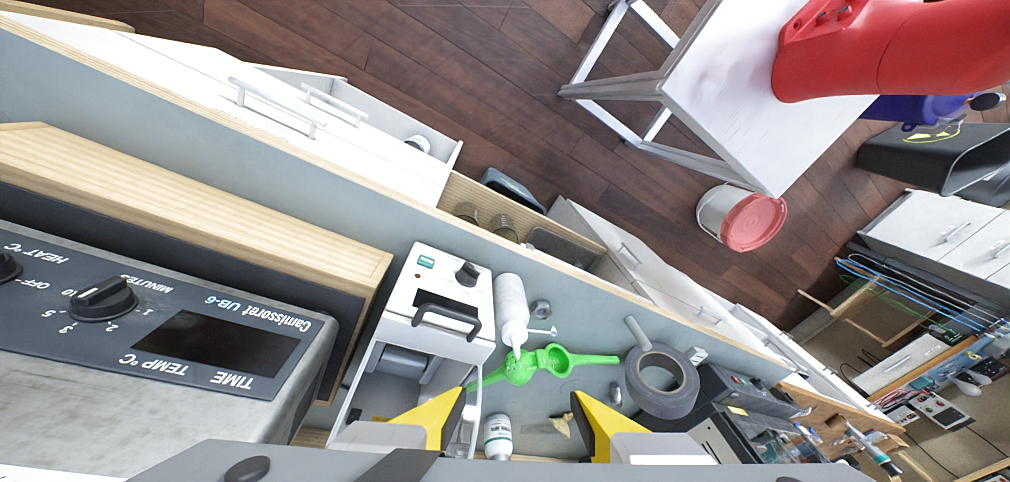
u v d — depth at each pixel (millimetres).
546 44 985
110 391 152
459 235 347
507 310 318
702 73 435
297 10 844
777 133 506
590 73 1053
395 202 314
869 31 331
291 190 291
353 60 935
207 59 408
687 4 969
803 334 2141
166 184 248
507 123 1112
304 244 282
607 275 770
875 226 1629
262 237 260
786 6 397
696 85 443
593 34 986
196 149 258
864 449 981
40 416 131
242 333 214
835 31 355
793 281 1887
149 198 227
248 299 242
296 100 465
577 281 412
